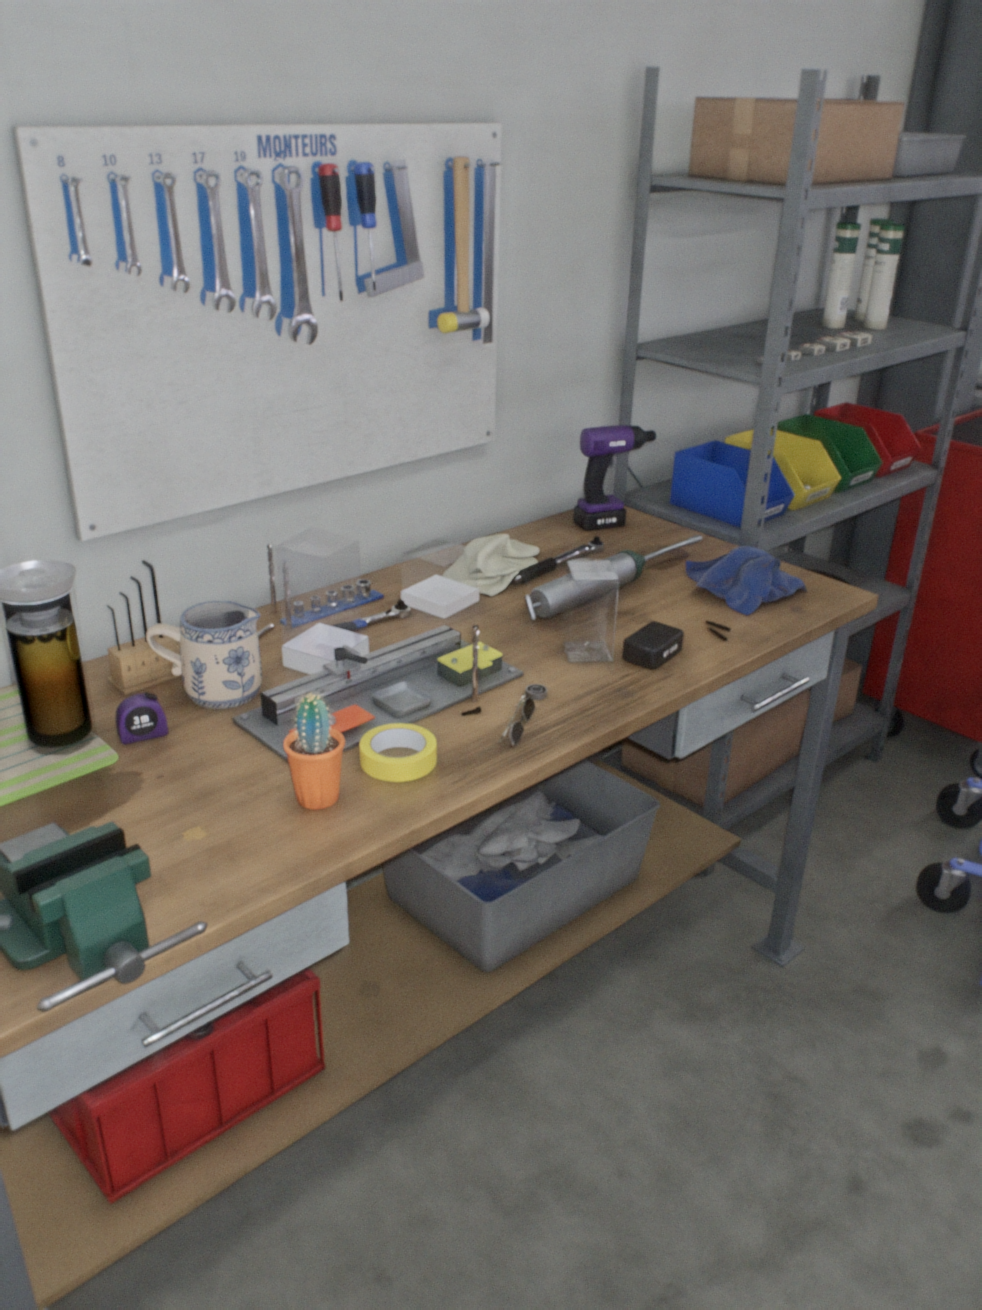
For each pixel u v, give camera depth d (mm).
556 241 2284
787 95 2617
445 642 1857
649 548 2361
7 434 1669
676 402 2744
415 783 1558
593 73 2193
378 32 1849
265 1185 2010
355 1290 1840
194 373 1819
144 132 1630
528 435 2430
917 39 2892
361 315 2000
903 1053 2319
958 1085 2248
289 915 1407
